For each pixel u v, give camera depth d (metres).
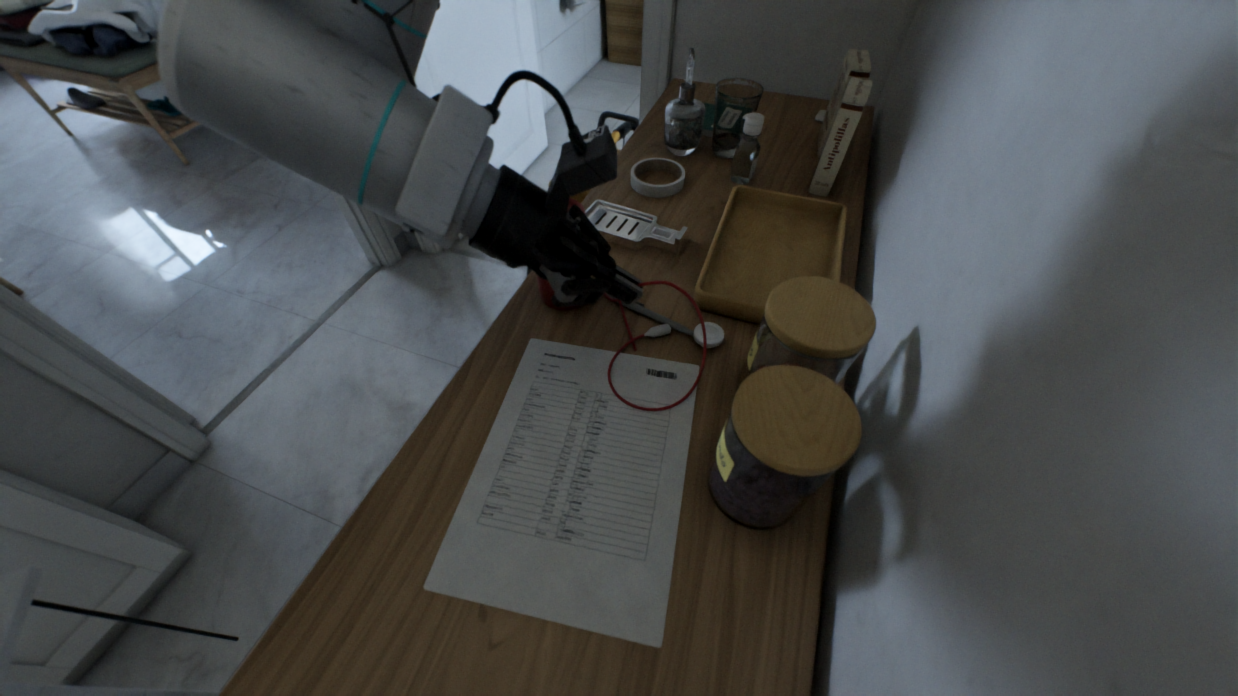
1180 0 0.202
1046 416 0.205
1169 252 0.169
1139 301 0.175
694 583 0.380
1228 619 0.119
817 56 0.942
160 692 0.501
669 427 0.468
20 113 2.744
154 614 1.110
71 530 0.899
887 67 0.915
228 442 1.390
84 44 2.018
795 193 0.717
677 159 0.782
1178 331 0.156
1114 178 0.209
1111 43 0.241
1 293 0.982
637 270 0.613
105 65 2.020
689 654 0.350
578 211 0.451
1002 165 0.320
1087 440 0.179
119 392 1.133
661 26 0.992
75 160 2.406
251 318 1.701
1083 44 0.267
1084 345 0.196
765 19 0.927
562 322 0.558
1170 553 0.137
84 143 2.514
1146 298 0.173
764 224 0.660
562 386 0.500
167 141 2.267
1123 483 0.159
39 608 0.893
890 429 0.371
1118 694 0.140
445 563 0.391
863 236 0.692
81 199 2.187
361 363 1.567
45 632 0.914
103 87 2.112
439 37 1.529
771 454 0.304
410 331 1.653
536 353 0.529
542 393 0.495
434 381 1.518
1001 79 0.366
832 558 0.410
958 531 0.242
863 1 0.854
